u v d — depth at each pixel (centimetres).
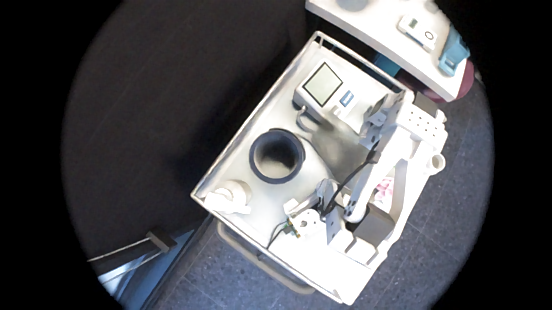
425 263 119.3
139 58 20.5
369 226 16.2
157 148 34.0
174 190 50.8
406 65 45.7
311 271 39.0
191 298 116.5
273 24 42.3
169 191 48.5
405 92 19.0
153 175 37.8
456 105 137.9
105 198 28.3
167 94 28.3
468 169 129.6
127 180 31.2
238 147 43.2
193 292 117.2
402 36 45.5
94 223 28.4
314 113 41.0
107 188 27.6
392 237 16.1
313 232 38.6
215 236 123.2
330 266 38.9
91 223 27.6
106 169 25.5
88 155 21.3
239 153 42.7
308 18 57.5
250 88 54.0
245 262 120.7
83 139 19.5
